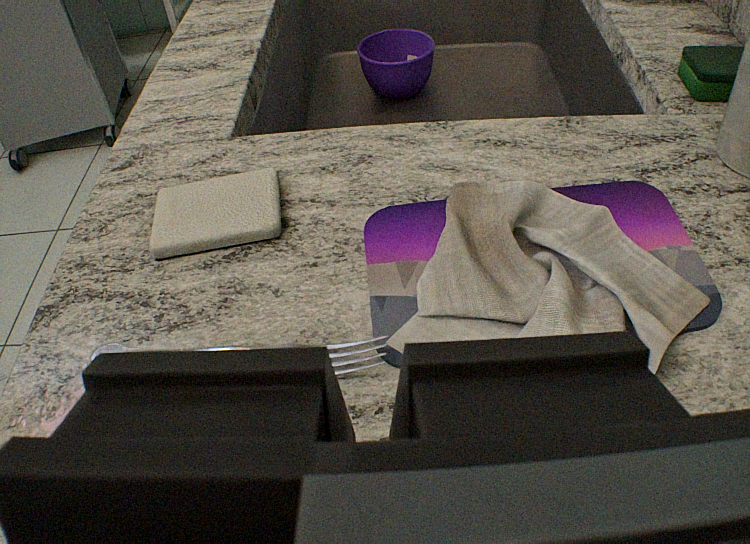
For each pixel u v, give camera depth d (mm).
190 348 342
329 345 344
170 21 2307
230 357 62
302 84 830
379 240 395
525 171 435
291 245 404
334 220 417
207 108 528
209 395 59
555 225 379
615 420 52
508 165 441
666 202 398
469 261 355
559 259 370
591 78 689
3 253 1787
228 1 688
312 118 852
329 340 351
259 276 388
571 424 52
